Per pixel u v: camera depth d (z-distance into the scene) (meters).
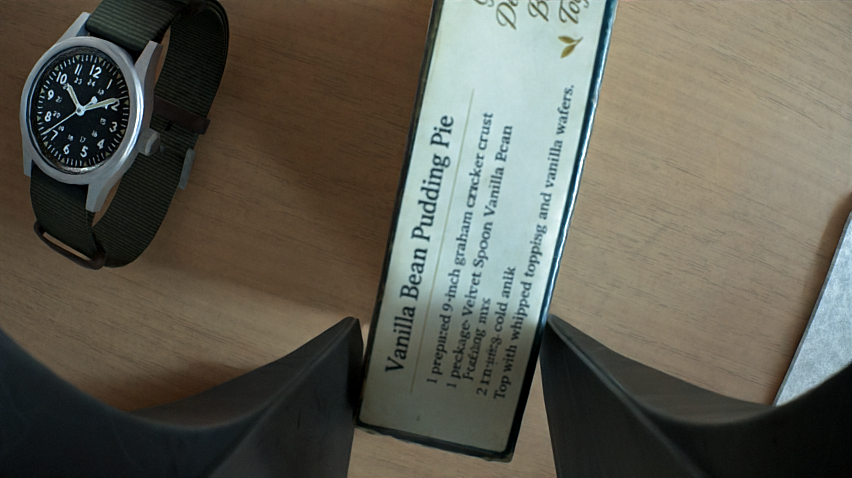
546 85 0.113
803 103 0.194
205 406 0.074
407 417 0.122
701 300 0.205
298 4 0.199
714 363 0.207
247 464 0.067
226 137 0.206
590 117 0.113
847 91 0.193
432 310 0.119
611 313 0.207
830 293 0.199
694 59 0.195
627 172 0.201
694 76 0.196
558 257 0.116
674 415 0.065
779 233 0.201
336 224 0.208
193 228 0.210
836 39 0.191
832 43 0.191
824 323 0.200
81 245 0.165
